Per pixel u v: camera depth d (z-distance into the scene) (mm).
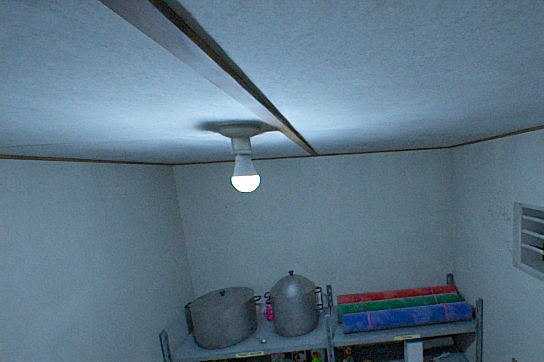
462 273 1892
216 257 1913
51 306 993
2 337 845
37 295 951
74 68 284
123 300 1317
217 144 963
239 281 1951
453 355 1934
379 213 1954
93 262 1174
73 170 1117
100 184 1240
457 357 1911
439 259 2042
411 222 1982
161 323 1574
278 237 1925
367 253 1992
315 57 296
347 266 1996
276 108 508
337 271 1995
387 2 207
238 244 1911
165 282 1637
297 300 1640
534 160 1127
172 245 1733
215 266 1922
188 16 207
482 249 1599
